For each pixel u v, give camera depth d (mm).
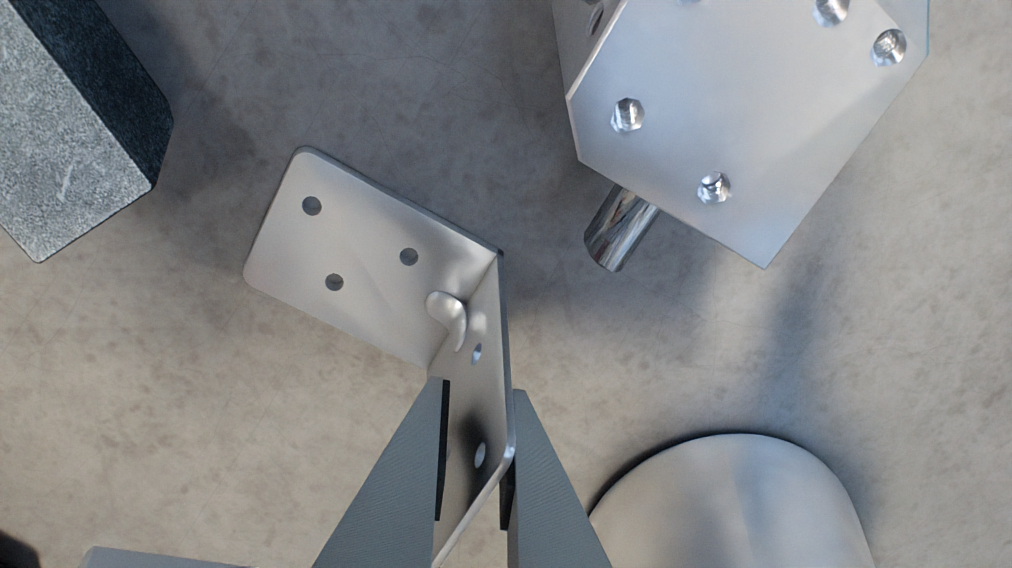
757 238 219
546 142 256
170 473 311
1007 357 305
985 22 245
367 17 236
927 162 266
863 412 314
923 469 329
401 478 225
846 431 318
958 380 309
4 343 281
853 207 272
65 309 276
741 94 200
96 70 220
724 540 285
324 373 293
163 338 283
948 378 308
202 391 294
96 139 219
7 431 298
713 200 213
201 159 253
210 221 263
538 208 267
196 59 239
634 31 191
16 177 223
